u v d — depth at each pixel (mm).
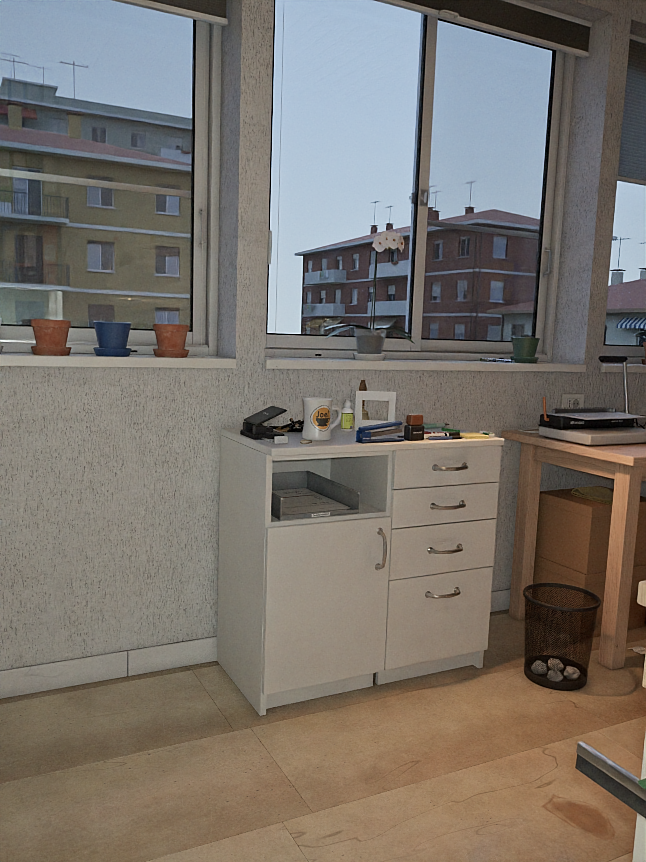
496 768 1896
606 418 2600
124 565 2278
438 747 1983
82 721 2049
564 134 3049
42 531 2154
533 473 2821
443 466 2259
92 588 2243
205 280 2482
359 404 2394
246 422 2201
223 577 2366
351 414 2370
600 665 2521
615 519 2452
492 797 1776
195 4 2245
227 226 2379
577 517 2717
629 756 1973
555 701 2259
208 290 2477
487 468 2338
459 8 2651
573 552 2739
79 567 2217
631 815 1727
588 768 965
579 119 3012
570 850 1601
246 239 2311
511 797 1778
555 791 1808
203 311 2494
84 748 1919
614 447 2513
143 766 1850
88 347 2314
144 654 2335
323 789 1783
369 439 2138
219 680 2316
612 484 3204
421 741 2009
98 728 2016
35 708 2109
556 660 2458
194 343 2495
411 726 2085
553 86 3027
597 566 2709
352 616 2184
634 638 2762
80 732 1994
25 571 2148
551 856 1580
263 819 1666
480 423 2830
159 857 1536
